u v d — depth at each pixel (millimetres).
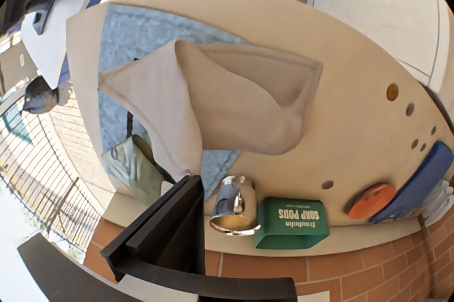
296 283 270
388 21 146
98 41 134
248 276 283
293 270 295
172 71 115
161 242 57
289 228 242
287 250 319
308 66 141
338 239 338
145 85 134
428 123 130
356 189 261
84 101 195
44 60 169
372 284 227
